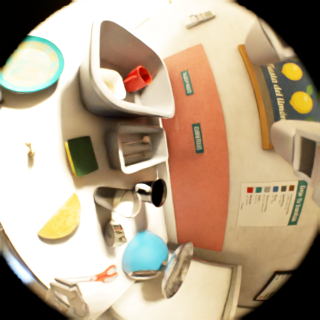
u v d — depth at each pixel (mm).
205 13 238
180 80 420
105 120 345
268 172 307
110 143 323
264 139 286
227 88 333
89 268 238
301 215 219
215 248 470
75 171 238
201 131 425
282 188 274
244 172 363
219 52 301
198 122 424
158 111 331
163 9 332
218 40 282
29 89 138
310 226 183
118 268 322
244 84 293
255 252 348
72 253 213
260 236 336
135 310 241
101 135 333
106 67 330
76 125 266
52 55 163
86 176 287
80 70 244
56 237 176
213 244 474
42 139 193
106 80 323
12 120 129
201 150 440
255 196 344
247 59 241
